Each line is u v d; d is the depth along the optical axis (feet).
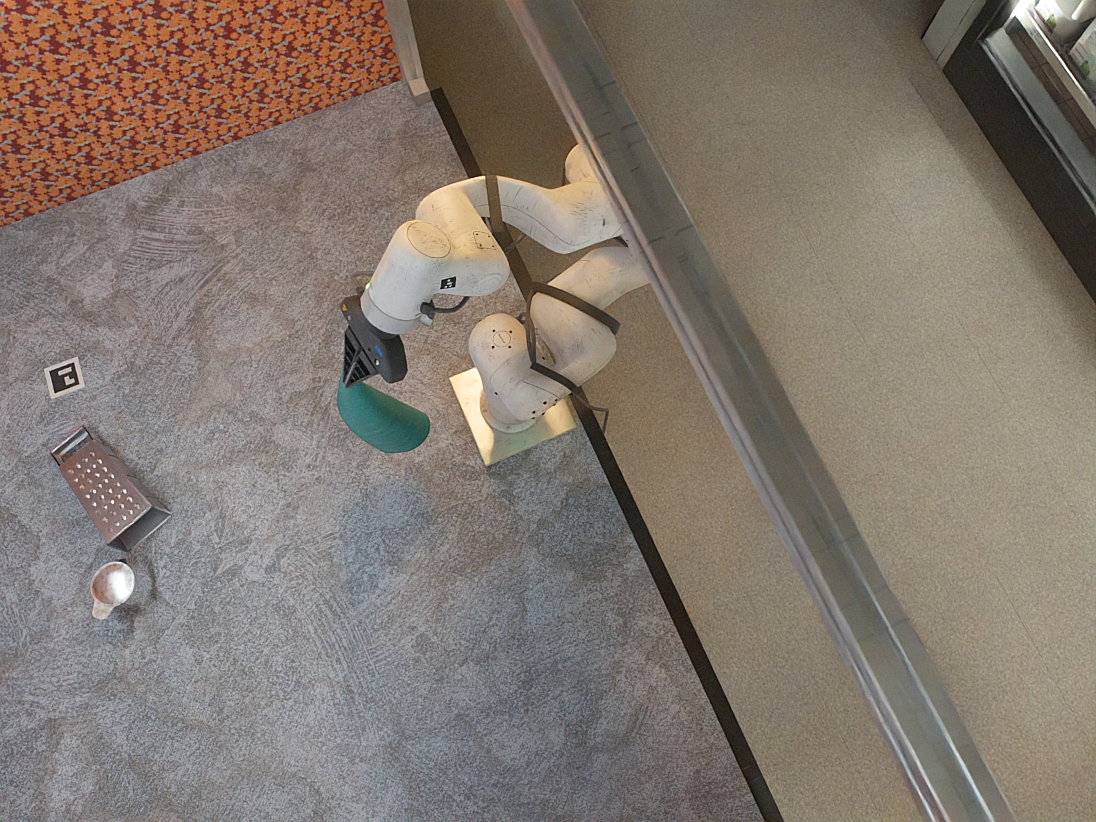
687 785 4.567
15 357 5.334
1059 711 7.360
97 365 5.314
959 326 8.438
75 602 4.881
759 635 7.570
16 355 5.338
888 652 1.765
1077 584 7.680
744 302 8.534
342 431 5.173
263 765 4.614
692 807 4.534
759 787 4.570
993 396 8.218
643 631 4.807
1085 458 8.027
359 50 5.524
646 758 4.609
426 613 4.847
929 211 8.823
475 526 4.993
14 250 5.558
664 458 8.061
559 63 2.174
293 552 4.956
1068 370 8.291
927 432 8.116
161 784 4.590
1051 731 7.313
